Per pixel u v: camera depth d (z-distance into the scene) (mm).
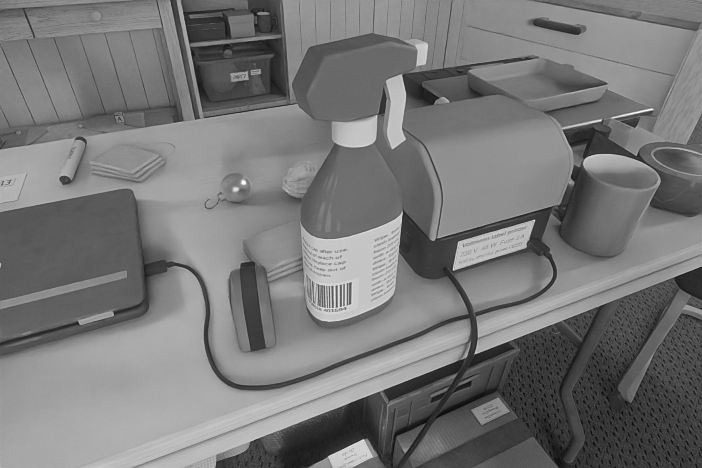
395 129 370
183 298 476
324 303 420
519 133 462
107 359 415
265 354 421
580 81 824
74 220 544
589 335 865
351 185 359
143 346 427
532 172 457
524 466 958
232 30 2436
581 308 514
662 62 1351
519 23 1622
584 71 1524
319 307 426
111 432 361
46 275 469
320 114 315
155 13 1774
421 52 336
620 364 1305
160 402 381
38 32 1662
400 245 505
